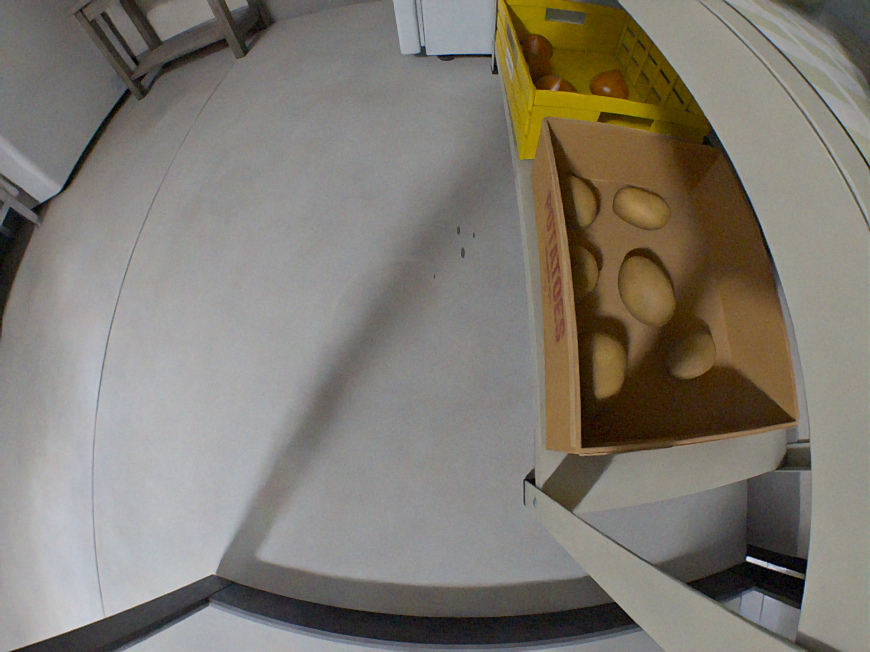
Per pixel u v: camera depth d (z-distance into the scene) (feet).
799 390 1.084
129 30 2.347
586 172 1.500
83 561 1.179
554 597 1.251
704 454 1.133
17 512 1.206
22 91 1.270
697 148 1.213
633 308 1.244
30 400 1.562
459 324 1.685
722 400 1.182
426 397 1.578
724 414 1.163
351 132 2.153
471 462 1.480
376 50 2.552
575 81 1.817
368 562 1.333
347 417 1.555
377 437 1.524
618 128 1.213
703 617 0.225
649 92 1.665
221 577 1.241
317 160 2.078
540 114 1.314
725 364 1.230
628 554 0.433
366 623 1.110
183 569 1.263
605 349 1.099
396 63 2.446
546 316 1.272
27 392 1.585
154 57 2.552
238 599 1.081
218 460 1.482
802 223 0.178
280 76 2.519
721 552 1.238
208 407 1.572
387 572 1.317
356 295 1.749
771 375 0.972
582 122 1.220
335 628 1.031
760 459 1.097
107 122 2.798
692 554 1.258
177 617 0.791
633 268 1.225
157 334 1.718
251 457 1.491
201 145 2.269
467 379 1.600
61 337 1.745
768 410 0.967
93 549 1.225
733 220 1.191
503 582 1.291
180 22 2.602
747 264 1.124
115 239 2.013
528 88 1.236
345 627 1.052
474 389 1.584
